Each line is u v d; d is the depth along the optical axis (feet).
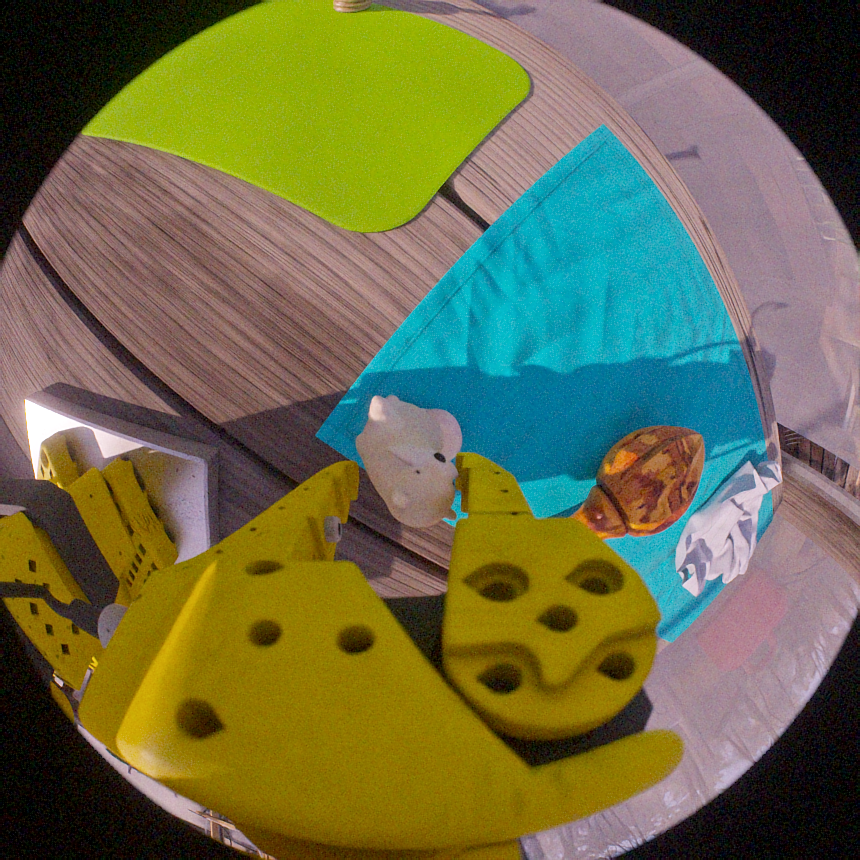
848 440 2.886
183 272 0.351
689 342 0.519
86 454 0.347
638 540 0.671
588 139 0.364
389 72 0.286
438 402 0.479
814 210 1.528
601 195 0.404
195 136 0.266
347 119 0.313
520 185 0.390
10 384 0.281
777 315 3.718
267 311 0.399
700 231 0.446
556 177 0.387
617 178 0.394
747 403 0.614
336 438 0.472
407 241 0.399
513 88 0.317
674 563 0.754
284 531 0.200
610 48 1.674
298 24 0.196
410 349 0.448
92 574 0.203
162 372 0.391
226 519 0.488
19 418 0.315
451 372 0.468
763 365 0.593
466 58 0.285
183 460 0.389
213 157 0.292
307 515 0.221
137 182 0.268
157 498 0.398
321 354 0.432
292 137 0.310
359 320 0.426
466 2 0.212
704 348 0.531
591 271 0.447
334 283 0.403
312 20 0.197
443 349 0.455
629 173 0.391
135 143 0.226
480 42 0.269
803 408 0.952
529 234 0.416
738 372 0.573
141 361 0.382
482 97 0.322
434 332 0.445
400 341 0.442
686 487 0.420
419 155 0.352
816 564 3.171
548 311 0.459
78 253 0.273
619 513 0.460
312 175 0.340
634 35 1.136
